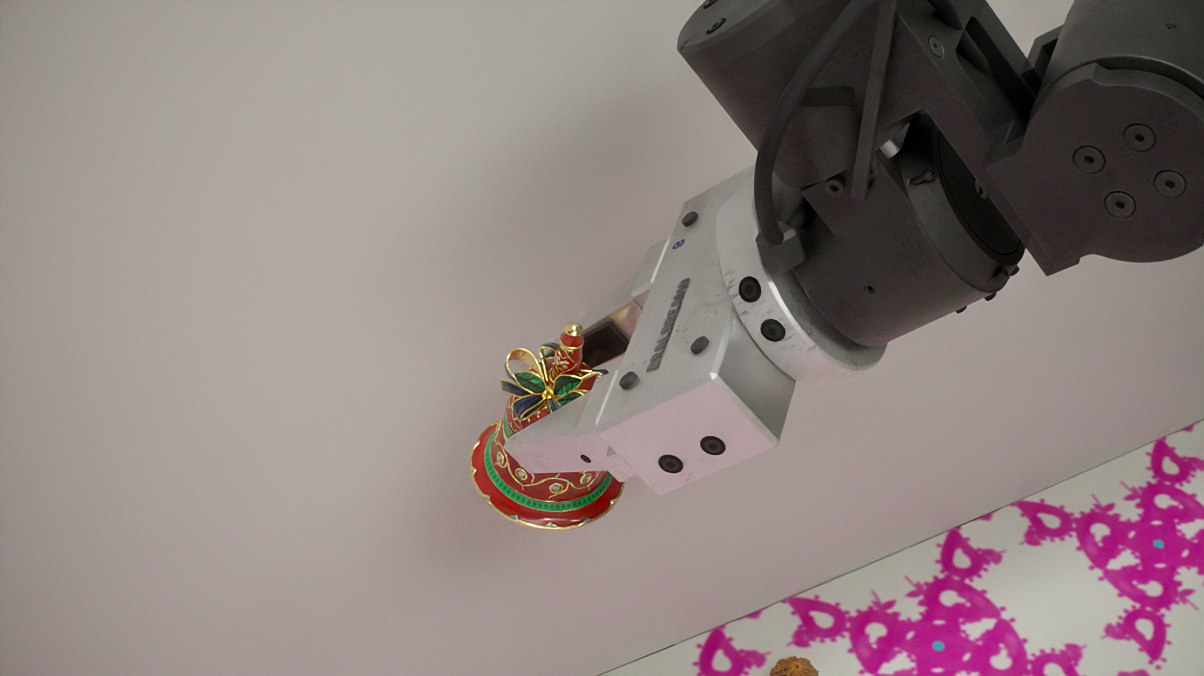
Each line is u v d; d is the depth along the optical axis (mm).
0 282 566
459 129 618
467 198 639
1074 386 896
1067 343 870
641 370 548
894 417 839
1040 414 897
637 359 555
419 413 692
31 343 587
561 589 800
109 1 525
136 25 535
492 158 633
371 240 630
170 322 609
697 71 501
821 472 838
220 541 684
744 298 529
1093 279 848
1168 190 451
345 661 762
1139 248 466
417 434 699
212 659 722
